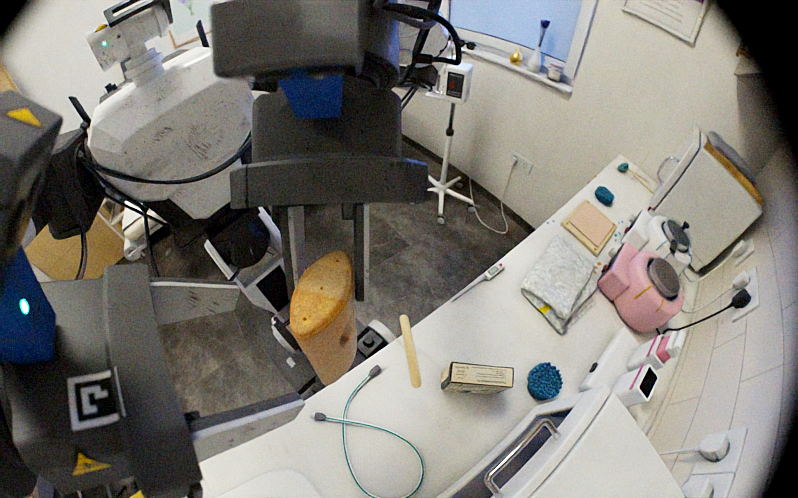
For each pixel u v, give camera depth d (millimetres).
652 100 599
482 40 1174
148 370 76
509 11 922
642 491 167
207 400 1305
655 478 169
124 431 56
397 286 1597
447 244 1728
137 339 81
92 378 60
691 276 522
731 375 209
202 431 82
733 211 324
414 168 135
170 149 292
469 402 453
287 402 120
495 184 1778
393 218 1872
